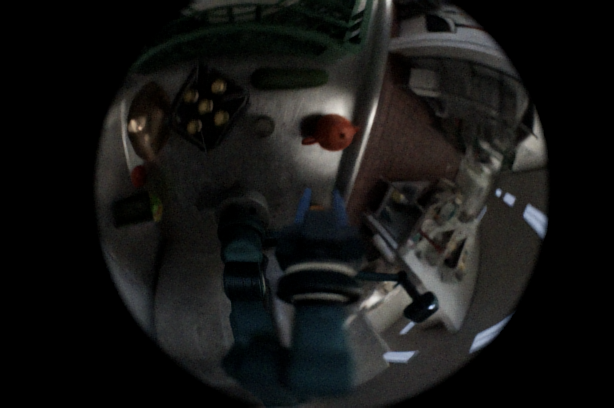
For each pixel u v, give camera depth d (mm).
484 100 297
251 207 276
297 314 57
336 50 139
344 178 375
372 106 266
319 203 425
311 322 53
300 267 82
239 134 227
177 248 239
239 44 102
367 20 94
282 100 226
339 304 68
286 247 106
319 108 265
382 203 1835
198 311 129
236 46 105
